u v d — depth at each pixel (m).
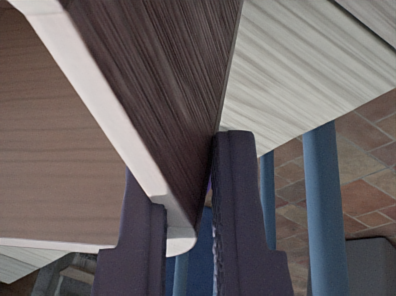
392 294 2.009
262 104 0.299
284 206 2.053
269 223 0.472
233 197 0.134
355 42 0.246
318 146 0.445
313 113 0.297
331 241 0.404
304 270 2.596
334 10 0.232
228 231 0.127
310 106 0.293
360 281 2.040
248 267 0.120
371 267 2.043
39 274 2.797
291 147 1.686
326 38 0.247
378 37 0.244
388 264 2.046
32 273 2.465
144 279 0.117
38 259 0.646
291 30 0.247
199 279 1.978
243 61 0.271
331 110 0.292
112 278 0.117
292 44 0.254
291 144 1.672
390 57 0.250
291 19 0.241
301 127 0.311
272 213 0.477
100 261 0.120
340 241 0.406
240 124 0.320
